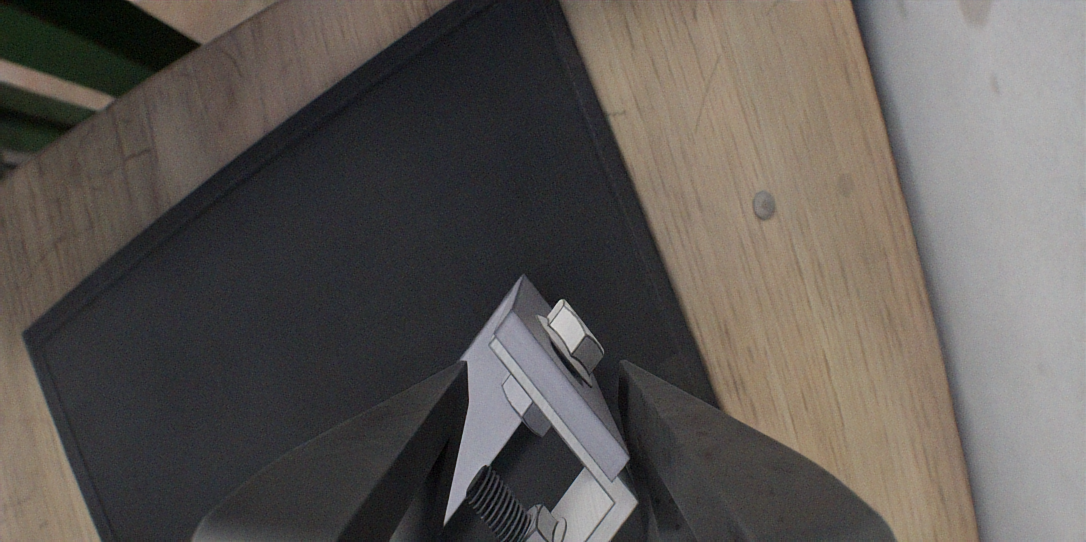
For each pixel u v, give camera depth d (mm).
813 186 226
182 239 219
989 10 180
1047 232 181
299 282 220
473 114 219
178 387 221
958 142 214
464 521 224
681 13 223
